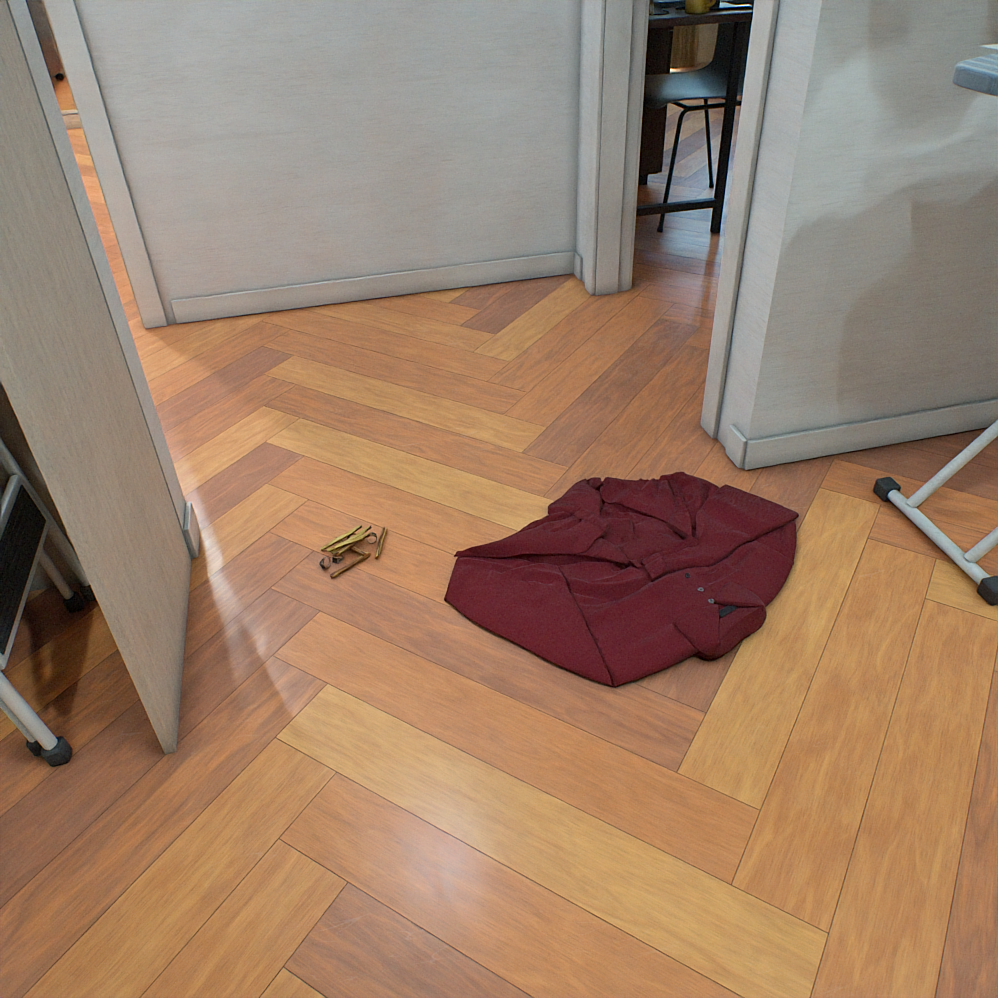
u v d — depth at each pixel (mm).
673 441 2064
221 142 2448
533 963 1085
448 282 2852
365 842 1229
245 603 1648
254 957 1102
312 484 1967
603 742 1357
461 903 1151
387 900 1158
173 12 2238
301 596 1659
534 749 1351
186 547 1729
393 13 2363
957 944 1085
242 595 1667
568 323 2624
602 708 1412
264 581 1698
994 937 1091
